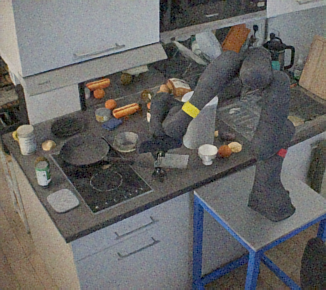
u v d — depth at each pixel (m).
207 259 2.635
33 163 2.265
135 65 1.952
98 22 1.820
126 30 1.918
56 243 2.214
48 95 2.519
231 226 2.034
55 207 2.008
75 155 2.324
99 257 2.092
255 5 2.289
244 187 2.252
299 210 2.138
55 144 2.394
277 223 2.063
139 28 1.952
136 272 2.305
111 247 2.110
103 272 2.155
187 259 2.517
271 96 1.851
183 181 2.229
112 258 2.148
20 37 1.647
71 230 1.919
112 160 2.244
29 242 2.993
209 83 1.863
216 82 1.860
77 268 2.037
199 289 2.546
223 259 2.738
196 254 2.415
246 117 2.736
